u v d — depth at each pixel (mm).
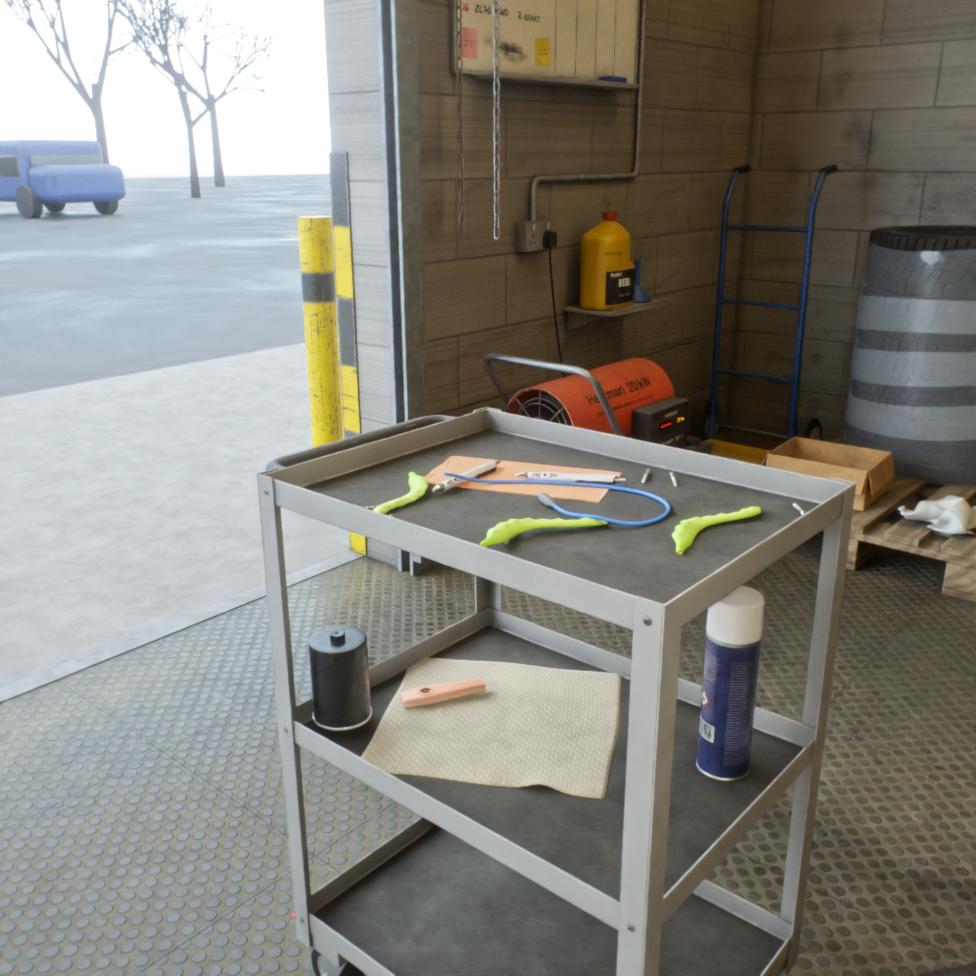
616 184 3402
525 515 1119
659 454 1286
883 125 3713
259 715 2191
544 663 1459
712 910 1402
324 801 1898
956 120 3547
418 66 2599
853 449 3224
